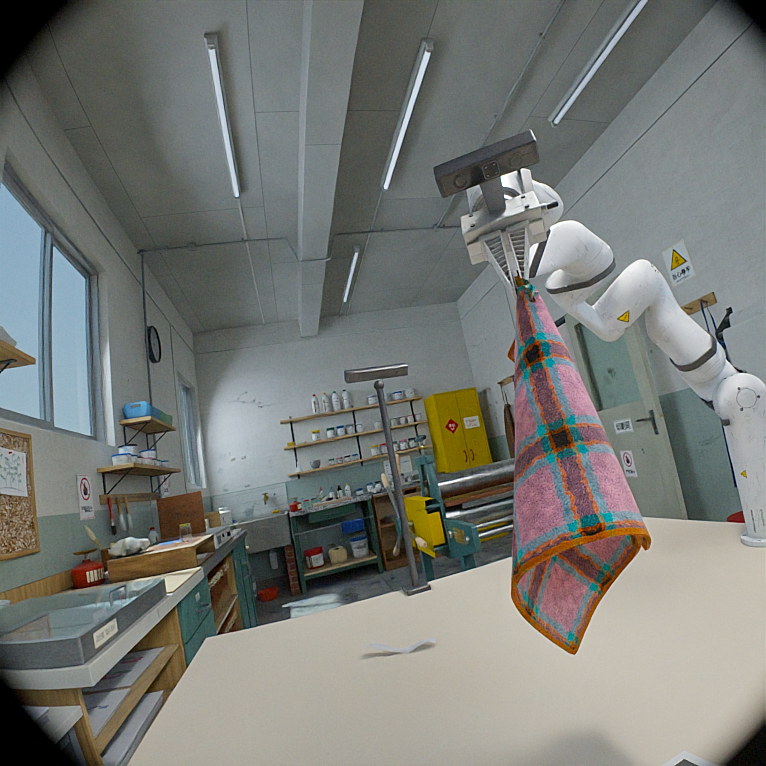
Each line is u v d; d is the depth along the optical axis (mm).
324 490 5244
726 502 2548
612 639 562
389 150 2904
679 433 2869
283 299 4921
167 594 1238
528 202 514
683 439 2840
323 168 2596
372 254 4325
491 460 5352
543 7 2012
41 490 1576
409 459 5563
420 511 2128
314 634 847
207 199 2976
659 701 399
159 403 3480
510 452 5003
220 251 3672
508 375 5086
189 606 1449
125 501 2370
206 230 3330
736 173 2188
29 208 1811
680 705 380
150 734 518
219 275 4069
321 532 5130
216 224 3287
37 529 1468
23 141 1632
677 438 2890
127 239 3117
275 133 2538
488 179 507
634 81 2618
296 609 3876
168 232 3228
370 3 1856
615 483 330
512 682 520
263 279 4348
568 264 748
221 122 2278
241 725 528
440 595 940
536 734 405
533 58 2341
